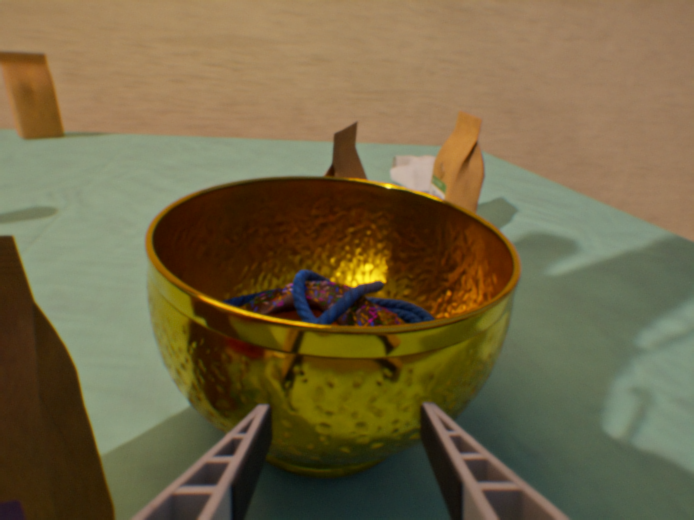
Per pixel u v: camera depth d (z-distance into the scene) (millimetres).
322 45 1222
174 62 1143
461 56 1345
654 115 1656
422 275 326
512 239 611
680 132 1731
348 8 1196
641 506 245
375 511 228
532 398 318
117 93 1140
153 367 312
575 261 559
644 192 1832
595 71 1498
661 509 244
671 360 377
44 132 892
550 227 673
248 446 116
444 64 1342
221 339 158
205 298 156
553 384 334
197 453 250
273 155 948
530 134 1545
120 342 333
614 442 286
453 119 1437
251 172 807
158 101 1175
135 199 621
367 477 246
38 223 517
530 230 652
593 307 452
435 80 1358
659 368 365
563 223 697
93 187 652
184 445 254
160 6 1078
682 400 331
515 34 1359
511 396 318
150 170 760
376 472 250
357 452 177
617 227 703
